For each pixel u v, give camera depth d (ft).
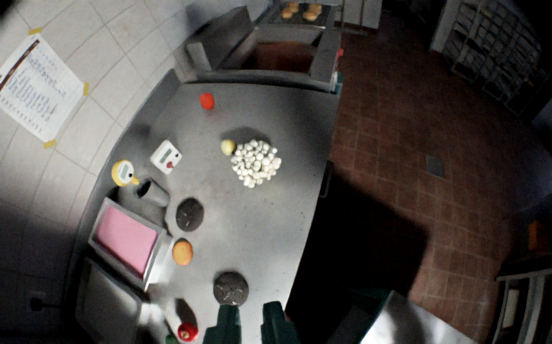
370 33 7.084
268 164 1.543
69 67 0.929
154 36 1.683
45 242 1.165
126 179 1.292
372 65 6.076
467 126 4.622
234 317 0.303
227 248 1.603
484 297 2.907
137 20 1.325
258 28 2.859
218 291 1.443
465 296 3.136
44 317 1.032
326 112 1.903
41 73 0.670
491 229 3.443
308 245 4.371
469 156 4.285
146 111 2.087
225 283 1.466
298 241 1.537
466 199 3.932
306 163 1.742
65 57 0.828
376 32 6.961
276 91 2.106
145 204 1.878
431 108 5.069
